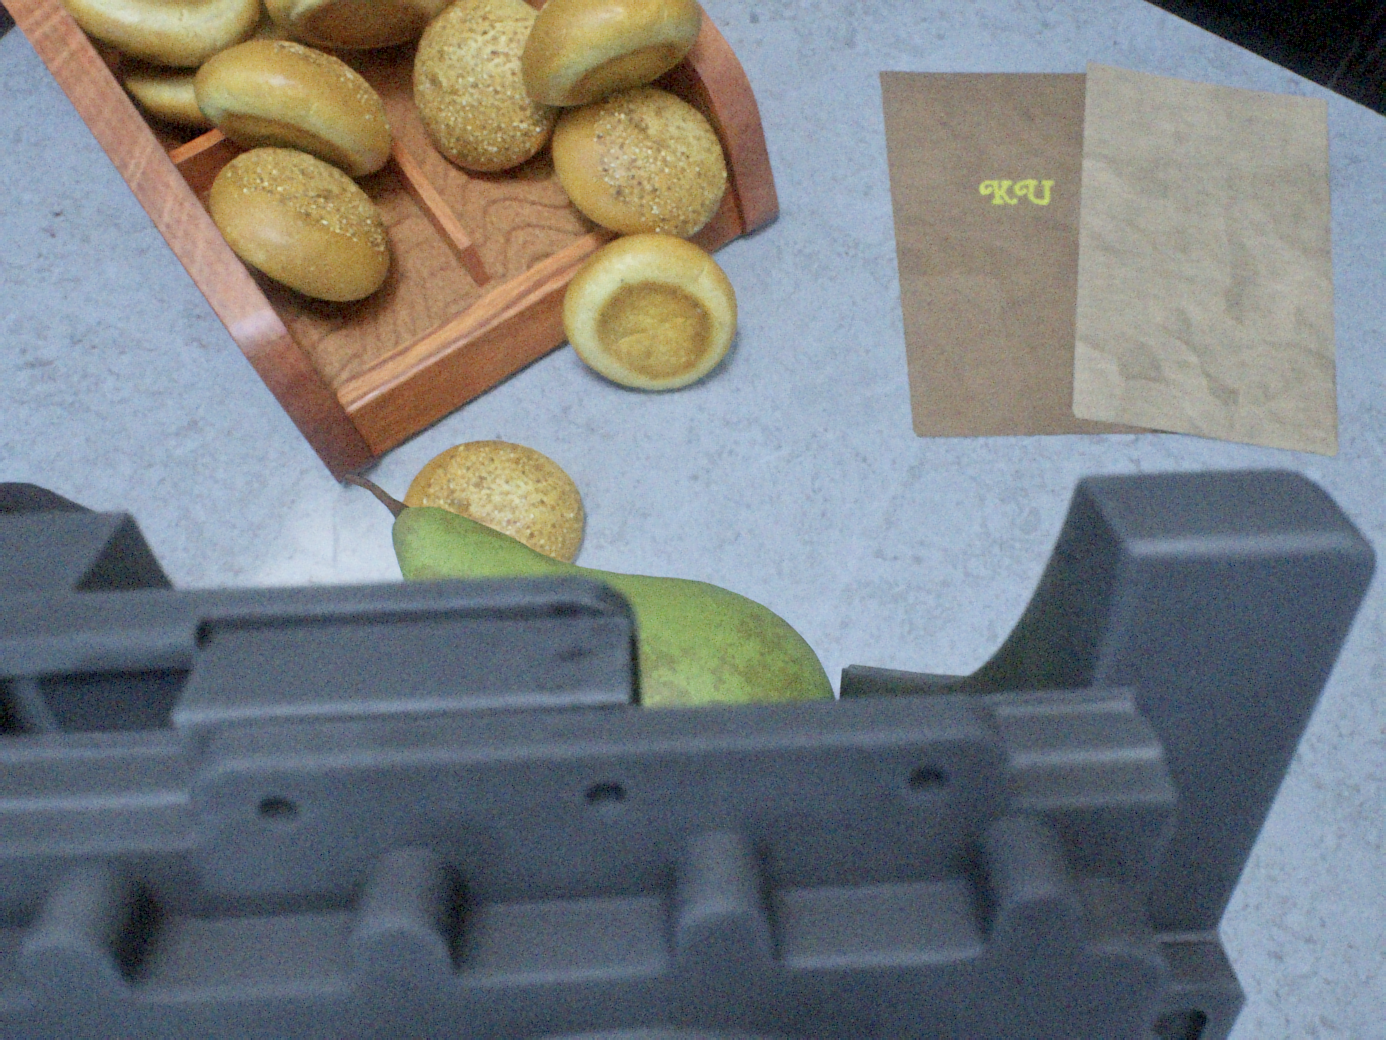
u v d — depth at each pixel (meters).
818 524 0.505
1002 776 0.071
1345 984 0.462
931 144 0.564
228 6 0.451
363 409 0.477
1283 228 0.562
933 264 0.544
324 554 0.488
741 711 0.071
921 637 0.493
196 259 0.433
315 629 0.079
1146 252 0.552
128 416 0.501
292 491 0.495
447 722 0.070
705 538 0.500
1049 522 0.512
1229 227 0.560
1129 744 0.077
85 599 0.079
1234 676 0.093
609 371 0.497
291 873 0.074
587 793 0.071
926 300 0.538
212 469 0.496
